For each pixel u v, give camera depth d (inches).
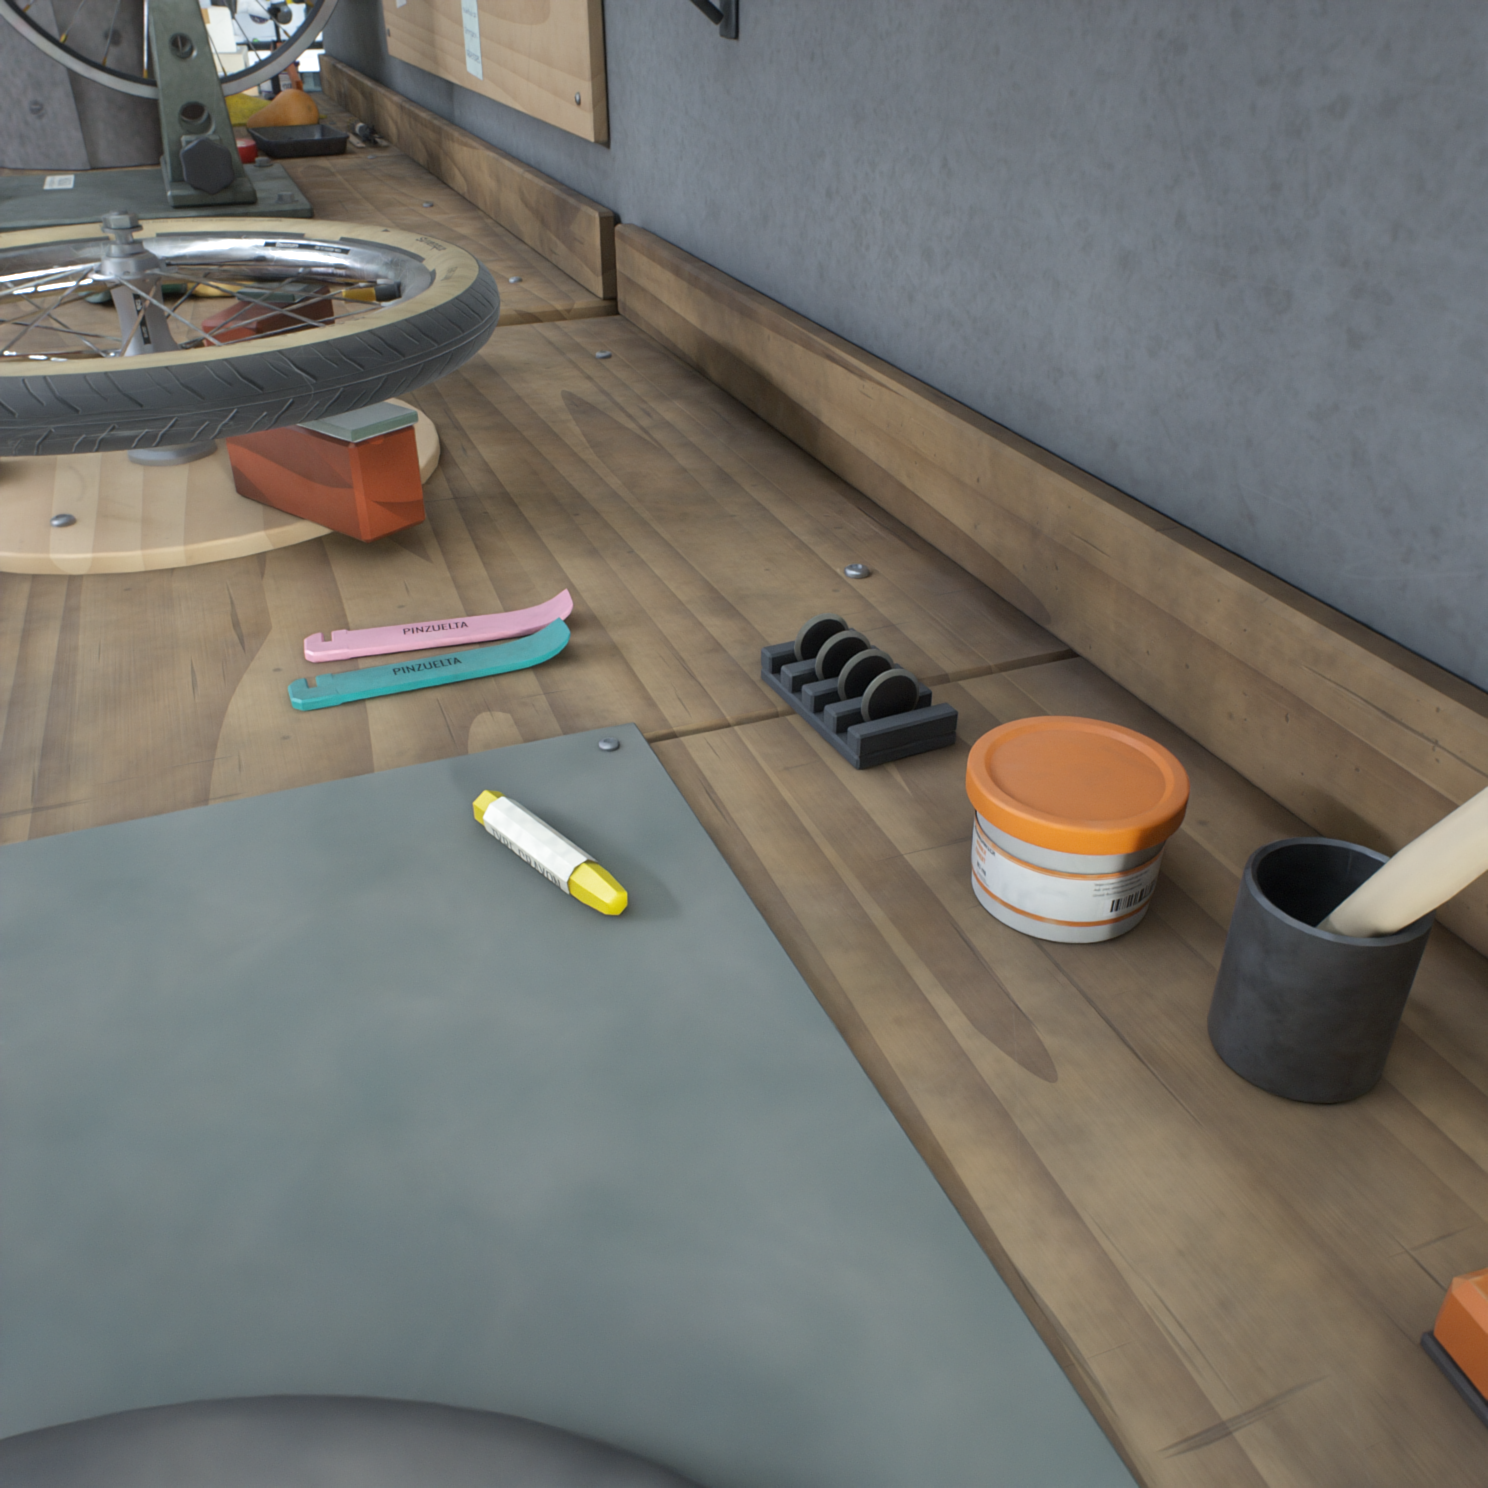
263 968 15.49
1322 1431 10.82
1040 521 22.62
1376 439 16.80
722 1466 10.45
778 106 30.93
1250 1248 12.33
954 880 17.14
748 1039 14.50
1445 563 16.19
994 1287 11.84
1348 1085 13.67
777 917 16.49
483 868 17.16
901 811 18.49
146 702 21.11
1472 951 15.94
